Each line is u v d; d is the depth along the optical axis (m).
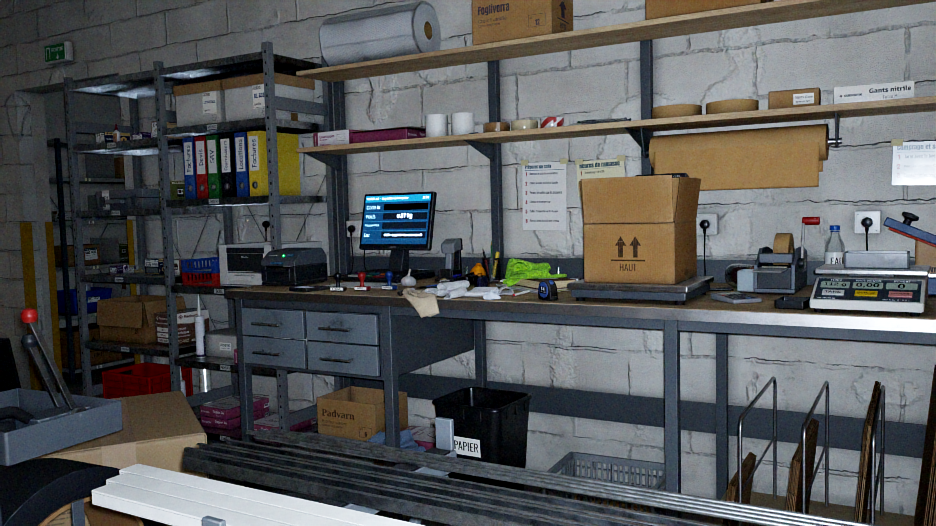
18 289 5.493
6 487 1.789
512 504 1.247
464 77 3.573
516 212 3.492
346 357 3.044
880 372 2.809
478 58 3.373
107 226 6.452
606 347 3.326
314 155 3.748
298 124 3.795
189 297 4.612
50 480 1.789
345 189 3.927
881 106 2.460
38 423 1.650
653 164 2.929
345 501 1.313
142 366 4.699
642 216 2.474
